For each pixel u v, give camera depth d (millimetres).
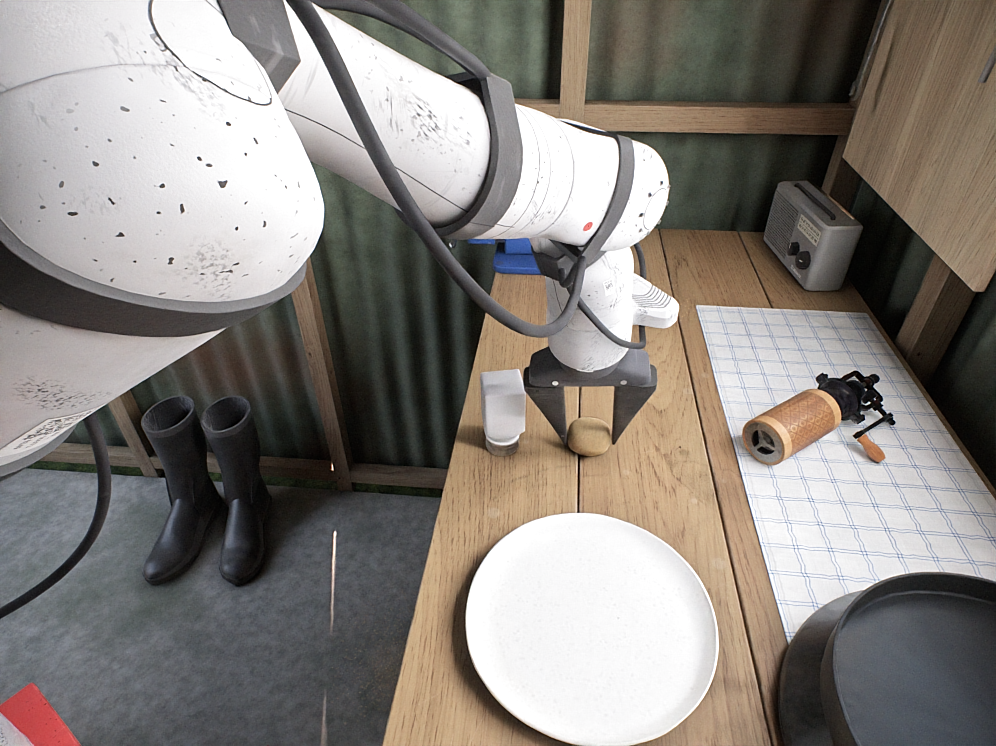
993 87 723
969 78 767
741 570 611
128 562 1670
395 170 205
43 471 1936
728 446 747
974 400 839
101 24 136
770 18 1085
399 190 207
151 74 138
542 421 784
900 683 481
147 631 1514
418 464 1831
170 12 147
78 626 1527
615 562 608
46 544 1720
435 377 1629
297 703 1376
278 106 170
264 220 152
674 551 606
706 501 680
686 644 542
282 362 1649
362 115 195
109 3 139
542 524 636
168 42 144
